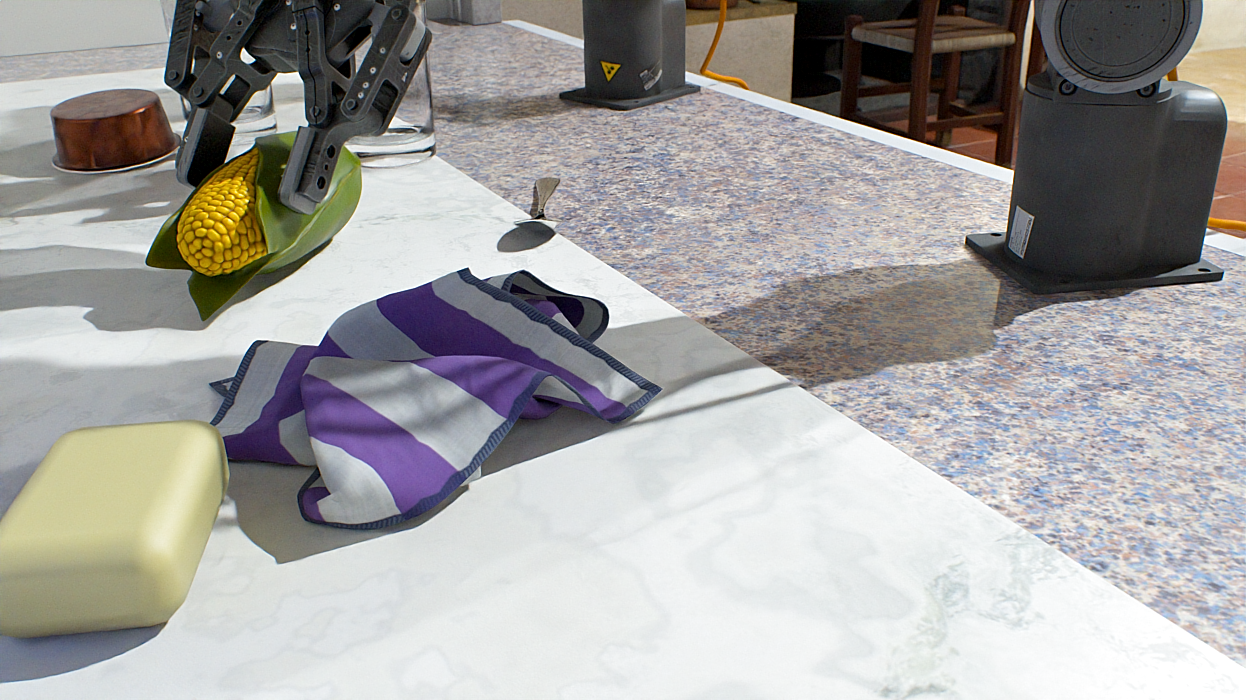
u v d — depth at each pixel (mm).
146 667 309
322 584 340
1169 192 544
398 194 706
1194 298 533
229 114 581
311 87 547
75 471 344
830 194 695
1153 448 408
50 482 339
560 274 573
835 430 419
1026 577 336
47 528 316
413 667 306
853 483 385
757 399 443
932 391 452
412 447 378
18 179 754
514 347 457
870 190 701
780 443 411
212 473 359
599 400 435
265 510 378
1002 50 4003
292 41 557
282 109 931
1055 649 307
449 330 448
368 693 297
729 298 546
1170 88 526
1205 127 534
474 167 770
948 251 598
